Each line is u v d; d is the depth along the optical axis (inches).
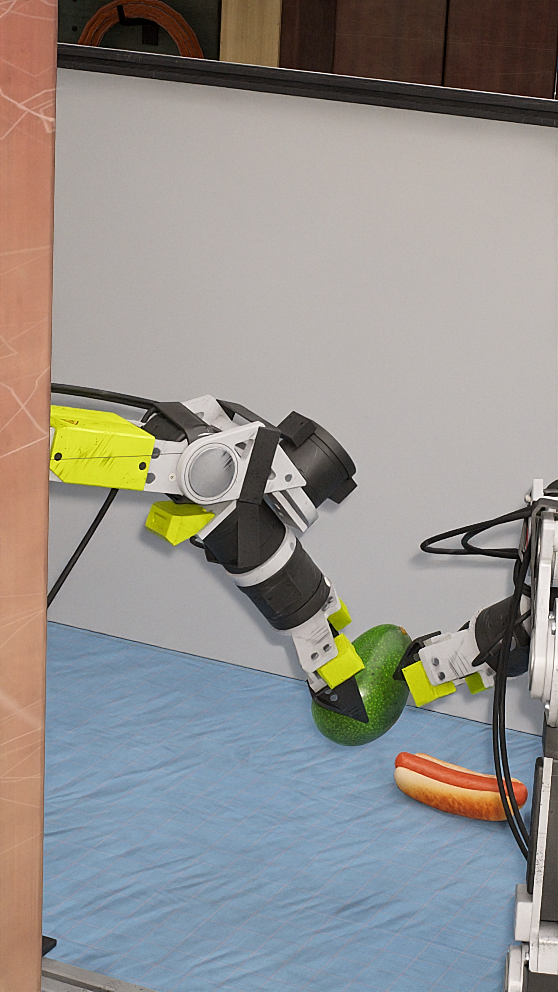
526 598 64.42
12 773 19.26
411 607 87.22
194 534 65.29
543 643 53.67
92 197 88.72
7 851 19.45
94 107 87.65
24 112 17.58
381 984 68.52
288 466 65.24
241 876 74.58
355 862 75.89
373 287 84.45
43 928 70.75
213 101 85.35
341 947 70.51
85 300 90.08
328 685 66.20
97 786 80.40
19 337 18.11
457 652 65.08
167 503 66.40
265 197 85.44
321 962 69.59
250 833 77.53
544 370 82.32
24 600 18.87
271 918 72.03
